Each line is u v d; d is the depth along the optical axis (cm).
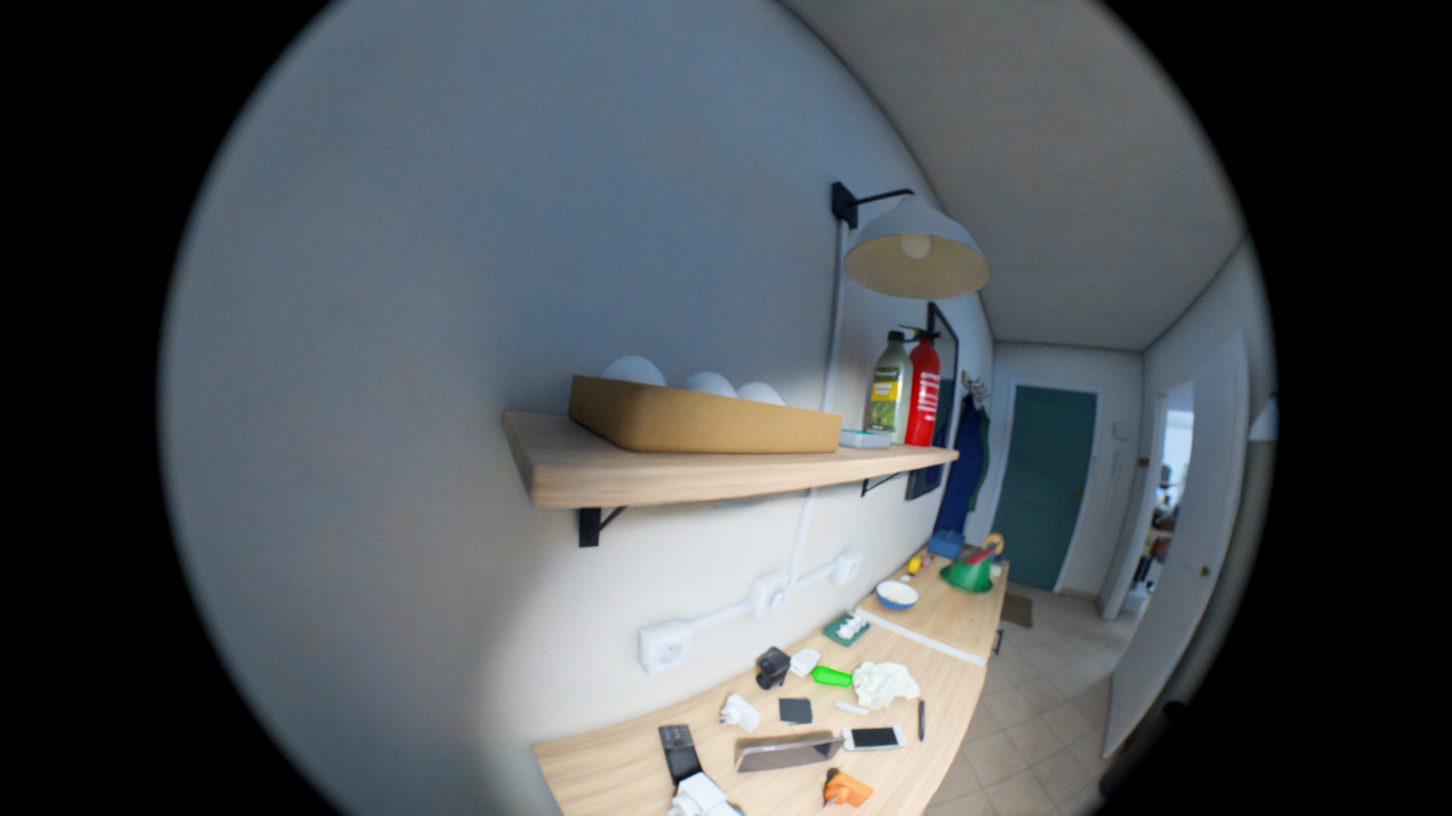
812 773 29.2
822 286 56.3
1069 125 39.6
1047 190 73.7
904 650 61.4
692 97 34.8
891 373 59.5
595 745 31.4
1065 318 167.0
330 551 15.3
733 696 44.3
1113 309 118.2
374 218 16.3
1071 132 41.5
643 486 15.5
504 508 28.0
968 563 93.6
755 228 44.8
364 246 16.3
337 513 16.4
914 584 97.4
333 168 11.3
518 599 28.8
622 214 32.4
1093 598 144.5
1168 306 71.5
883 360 61.8
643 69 29.4
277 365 11.6
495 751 23.7
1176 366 78.8
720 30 35.0
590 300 31.8
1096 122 30.0
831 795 23.1
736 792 26.0
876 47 51.0
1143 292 82.1
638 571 38.5
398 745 13.8
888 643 65.1
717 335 42.6
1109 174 43.5
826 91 55.2
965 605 79.0
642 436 18.5
